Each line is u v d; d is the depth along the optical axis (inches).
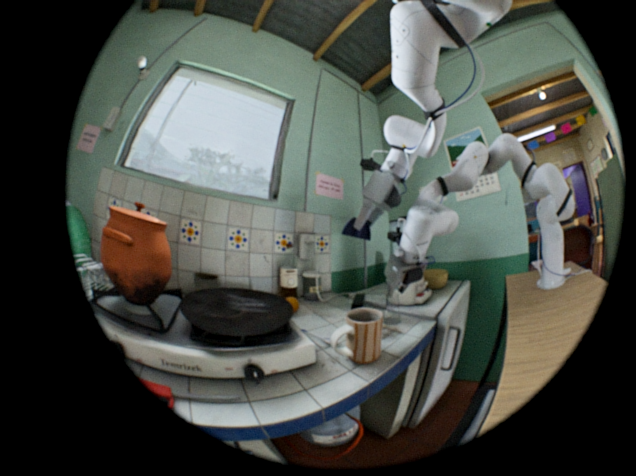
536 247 73.03
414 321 15.64
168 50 13.82
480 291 24.45
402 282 14.99
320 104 43.19
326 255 33.08
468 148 16.19
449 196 37.02
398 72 9.20
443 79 41.48
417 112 48.94
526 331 3.91
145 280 4.43
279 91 34.84
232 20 26.40
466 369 16.37
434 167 41.82
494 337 16.30
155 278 5.49
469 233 30.93
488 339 17.20
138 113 11.63
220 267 19.36
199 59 20.64
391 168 16.08
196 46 19.49
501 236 24.49
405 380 10.62
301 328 14.97
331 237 35.48
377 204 16.52
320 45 43.71
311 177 35.85
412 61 7.87
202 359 3.66
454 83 38.25
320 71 46.67
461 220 33.27
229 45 26.16
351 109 52.44
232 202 23.51
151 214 13.11
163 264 6.93
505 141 13.32
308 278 28.99
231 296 12.88
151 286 4.87
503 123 66.00
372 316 12.46
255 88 31.83
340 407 4.26
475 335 20.34
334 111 46.37
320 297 25.96
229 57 26.23
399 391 10.04
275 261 25.89
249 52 30.27
